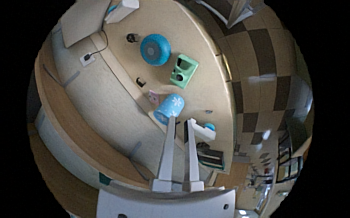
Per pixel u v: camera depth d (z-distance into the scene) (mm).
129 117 467
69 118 128
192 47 189
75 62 200
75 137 109
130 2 74
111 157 229
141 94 513
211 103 302
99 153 174
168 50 203
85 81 275
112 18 116
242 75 723
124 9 92
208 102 307
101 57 326
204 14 419
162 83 365
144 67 342
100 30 212
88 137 188
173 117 106
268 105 646
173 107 330
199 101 329
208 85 256
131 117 476
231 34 460
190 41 177
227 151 490
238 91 902
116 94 416
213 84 243
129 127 462
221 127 361
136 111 502
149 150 540
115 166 188
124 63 384
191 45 186
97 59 309
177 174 718
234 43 520
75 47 162
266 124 812
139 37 226
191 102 358
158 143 599
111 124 387
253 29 231
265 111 732
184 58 201
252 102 839
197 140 600
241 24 286
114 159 235
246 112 1009
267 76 466
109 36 256
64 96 150
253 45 376
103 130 351
